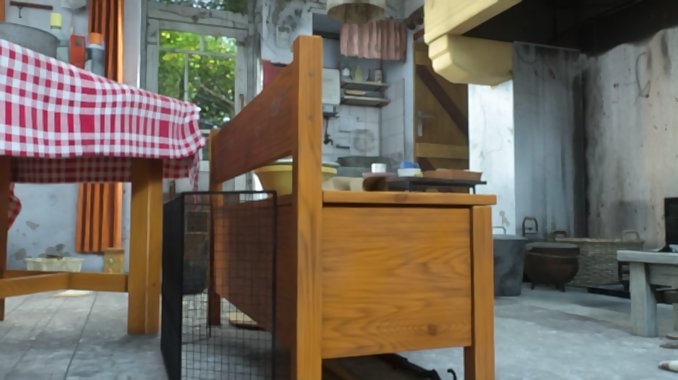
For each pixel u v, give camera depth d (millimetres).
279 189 1871
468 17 3170
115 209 3985
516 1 2922
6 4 3917
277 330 1184
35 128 1340
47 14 4005
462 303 1120
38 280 1872
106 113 1555
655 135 3220
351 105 5290
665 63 3172
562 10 3743
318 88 1029
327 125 5138
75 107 1456
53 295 2822
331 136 5201
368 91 5360
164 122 1791
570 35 3754
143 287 1850
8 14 3917
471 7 3124
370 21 3803
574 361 1494
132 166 1893
